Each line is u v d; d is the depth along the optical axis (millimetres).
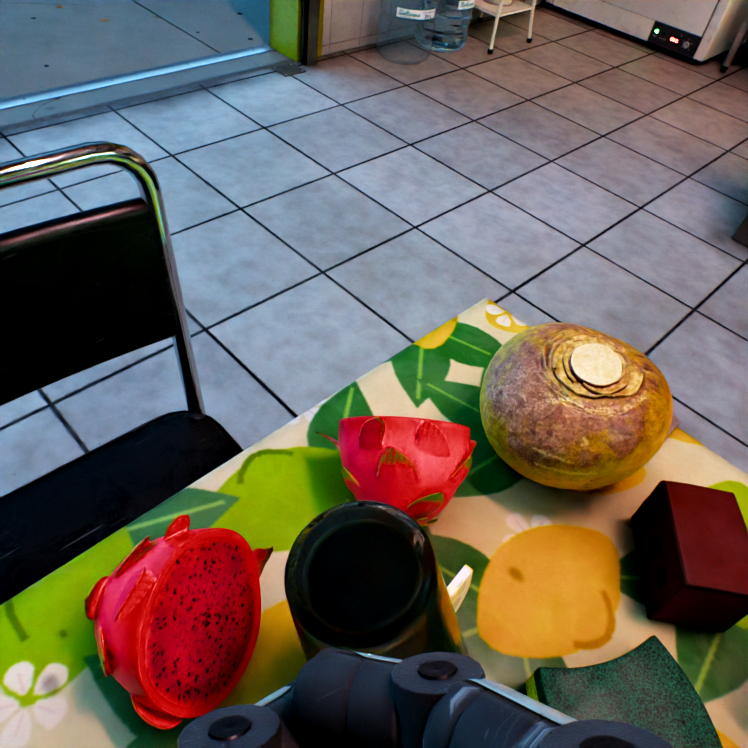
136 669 285
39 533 700
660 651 362
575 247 2054
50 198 1913
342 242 1926
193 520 415
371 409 500
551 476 420
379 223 2022
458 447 396
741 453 1510
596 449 402
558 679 345
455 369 542
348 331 1651
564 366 421
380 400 507
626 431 403
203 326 1603
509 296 1833
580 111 2836
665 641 395
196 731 113
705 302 1923
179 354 764
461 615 391
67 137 2173
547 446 410
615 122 2795
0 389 604
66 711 331
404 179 2235
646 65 3368
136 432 815
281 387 1490
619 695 342
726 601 375
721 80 3338
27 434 1319
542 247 2032
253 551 370
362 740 106
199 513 419
